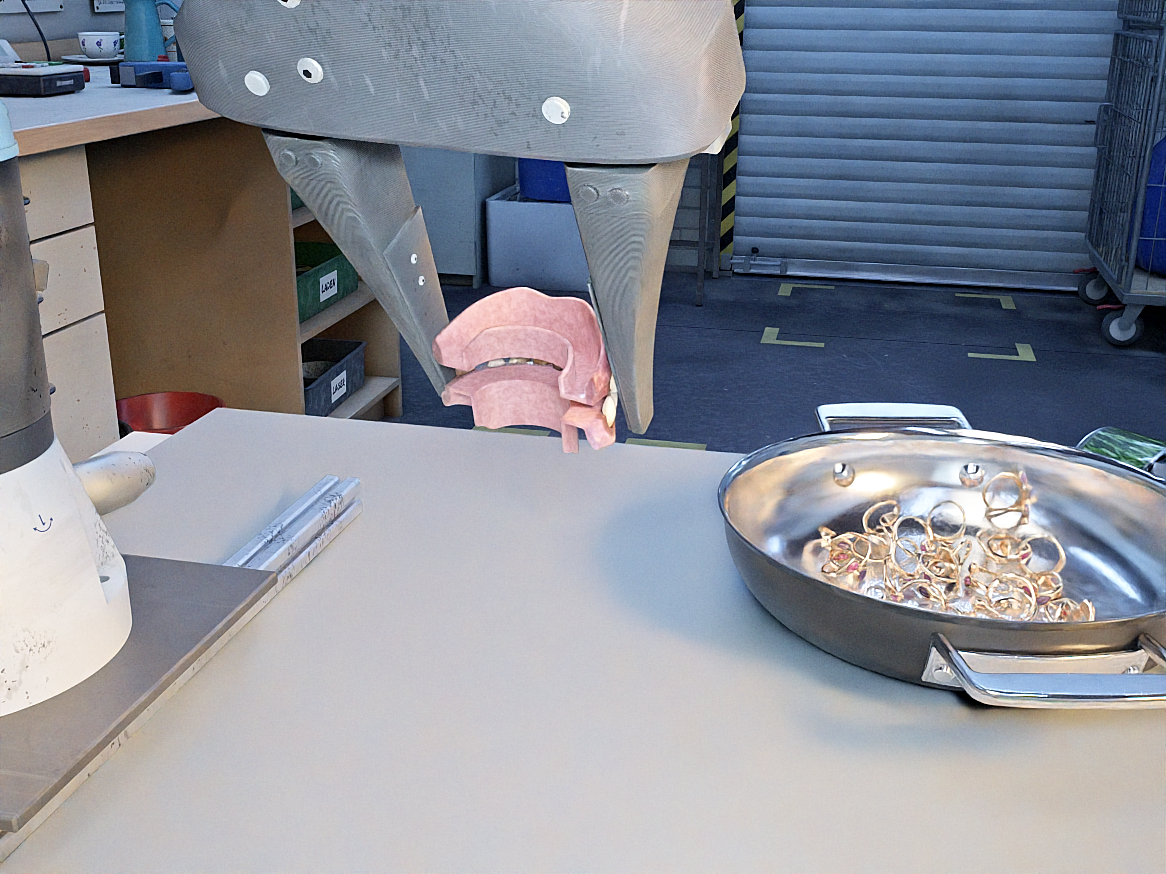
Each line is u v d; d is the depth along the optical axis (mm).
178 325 2750
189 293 2718
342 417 3015
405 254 339
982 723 497
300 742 480
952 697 515
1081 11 4447
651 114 254
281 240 2631
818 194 4845
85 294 1917
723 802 447
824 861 418
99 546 508
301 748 477
